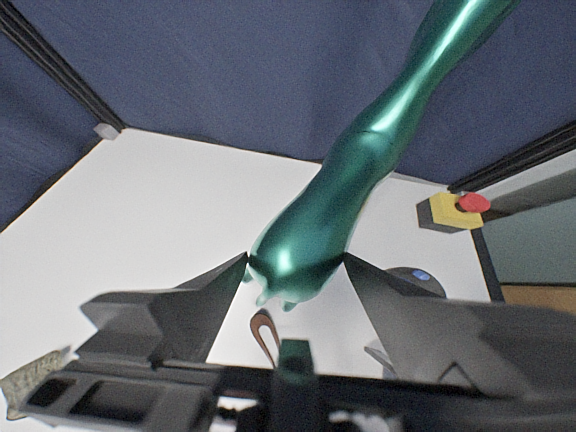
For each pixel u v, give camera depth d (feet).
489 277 0.934
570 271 2.527
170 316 0.189
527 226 3.114
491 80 0.674
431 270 0.928
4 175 0.920
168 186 1.102
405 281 0.241
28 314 0.757
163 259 0.891
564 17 0.509
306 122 0.973
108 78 0.992
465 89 0.720
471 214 0.897
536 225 3.005
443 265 0.943
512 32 0.557
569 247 2.596
